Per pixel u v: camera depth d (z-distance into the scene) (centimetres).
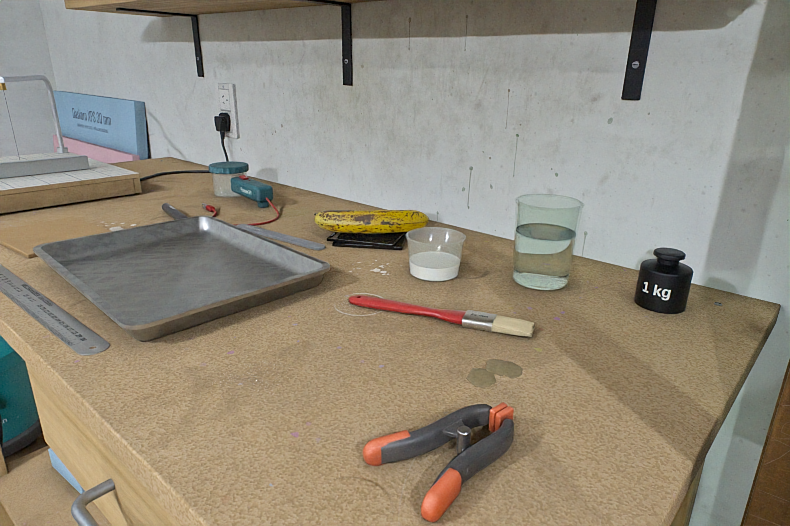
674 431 39.2
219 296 59.7
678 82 62.7
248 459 35.6
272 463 35.3
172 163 137.4
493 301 60.2
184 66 132.0
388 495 32.9
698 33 60.3
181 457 35.7
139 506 42.5
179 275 65.4
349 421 39.5
